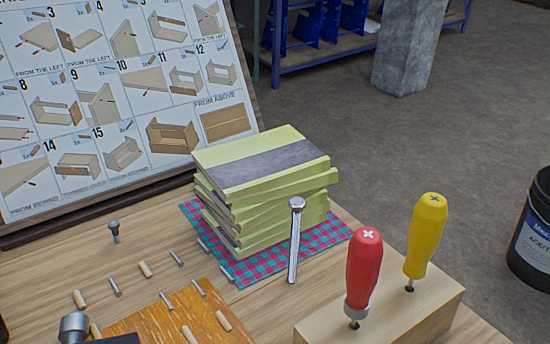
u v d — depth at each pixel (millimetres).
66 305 573
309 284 612
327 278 621
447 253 1774
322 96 2819
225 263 634
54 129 672
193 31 779
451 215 1955
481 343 553
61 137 676
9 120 643
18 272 613
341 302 503
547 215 1505
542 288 1633
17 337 537
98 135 703
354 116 2627
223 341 536
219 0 804
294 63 2870
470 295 1616
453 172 2211
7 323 551
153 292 593
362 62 3267
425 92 2906
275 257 646
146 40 738
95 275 612
